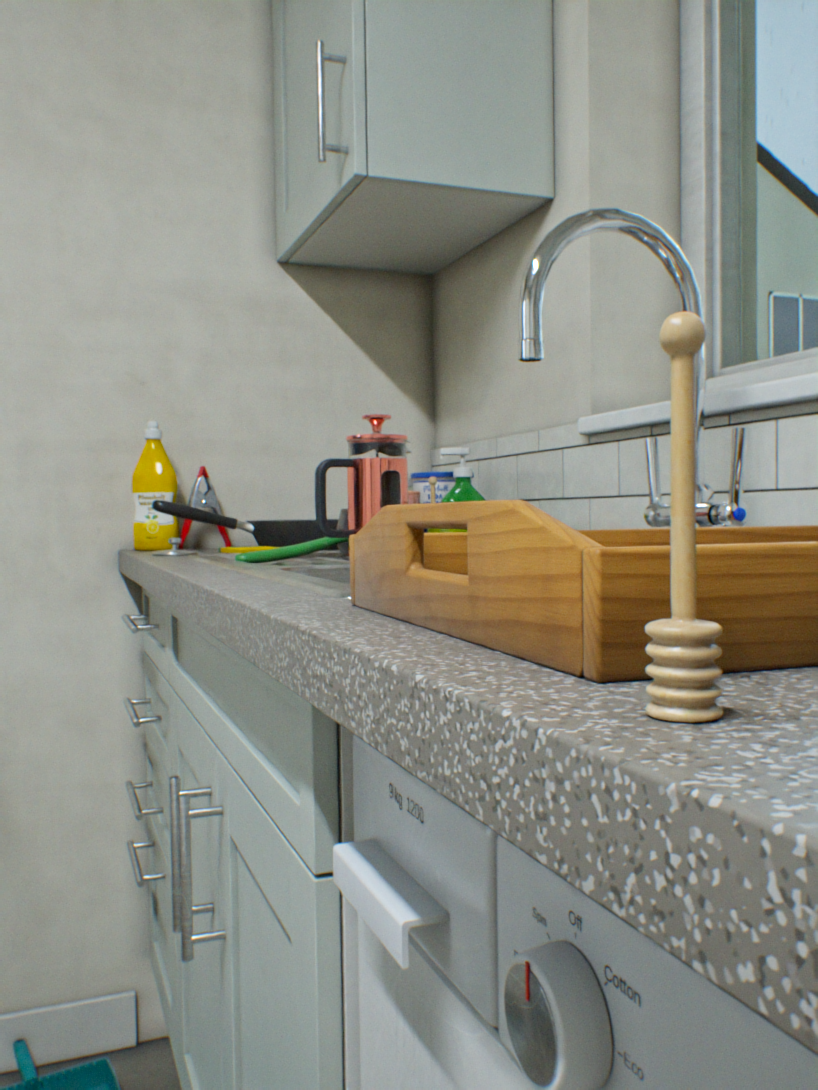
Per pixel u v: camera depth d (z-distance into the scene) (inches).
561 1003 13.40
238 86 70.61
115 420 68.09
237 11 70.44
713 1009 11.36
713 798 7.46
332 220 61.83
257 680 32.93
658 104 55.94
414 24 54.51
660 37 55.87
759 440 41.48
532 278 36.39
